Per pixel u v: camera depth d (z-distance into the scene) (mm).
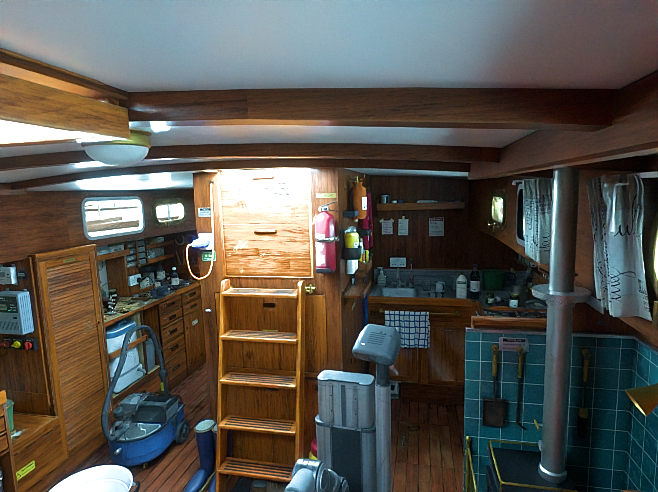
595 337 1413
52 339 2589
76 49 359
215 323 2617
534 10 246
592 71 357
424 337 3356
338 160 1682
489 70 372
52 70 415
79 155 1253
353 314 2870
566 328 1234
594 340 1415
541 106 426
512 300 3050
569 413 1466
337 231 2361
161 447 2777
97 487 2405
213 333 2631
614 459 1454
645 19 249
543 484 1292
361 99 464
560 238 1206
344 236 2423
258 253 2500
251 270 2525
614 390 1423
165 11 273
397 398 3571
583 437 1440
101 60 390
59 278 2643
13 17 291
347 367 2632
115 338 3178
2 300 2453
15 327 2456
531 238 1699
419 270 3877
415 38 303
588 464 1476
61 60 393
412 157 1041
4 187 2024
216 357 2650
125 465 2668
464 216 3723
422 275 3877
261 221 2467
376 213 3893
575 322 1435
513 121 433
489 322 1491
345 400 1510
